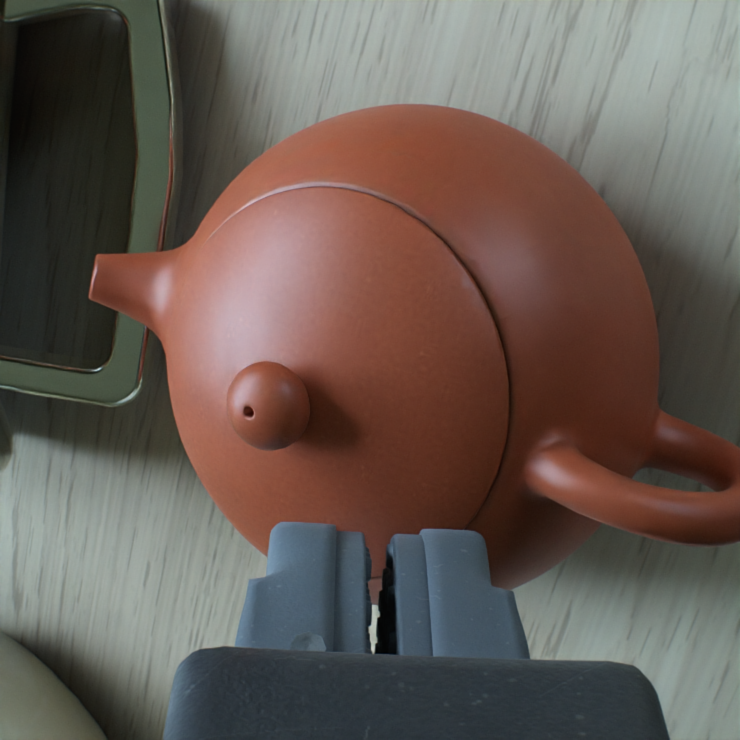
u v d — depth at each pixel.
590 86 0.244
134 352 0.290
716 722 0.252
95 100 0.304
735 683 0.249
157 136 0.281
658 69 0.237
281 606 0.135
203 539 0.310
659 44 0.236
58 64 0.309
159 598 0.320
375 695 0.080
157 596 0.320
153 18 0.276
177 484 0.311
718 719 0.252
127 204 0.304
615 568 0.258
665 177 0.240
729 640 0.248
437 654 0.129
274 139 0.281
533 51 0.249
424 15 0.259
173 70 0.281
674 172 0.239
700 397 0.244
